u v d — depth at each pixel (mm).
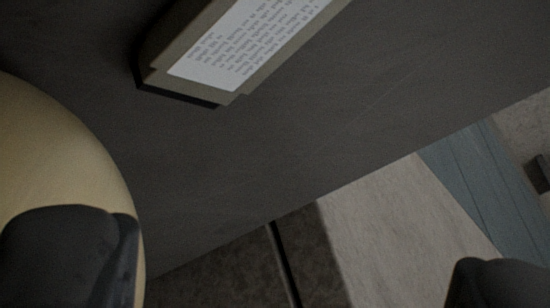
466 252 650
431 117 288
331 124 275
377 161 302
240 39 214
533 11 255
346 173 303
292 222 346
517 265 99
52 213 97
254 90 250
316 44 241
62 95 230
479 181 998
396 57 255
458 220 691
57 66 220
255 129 266
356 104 270
